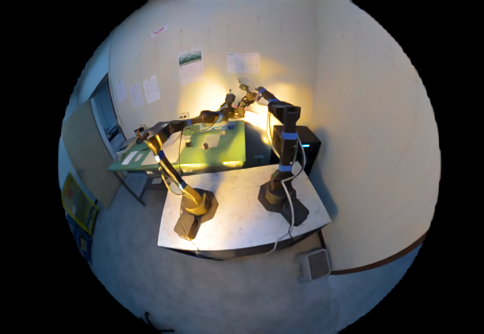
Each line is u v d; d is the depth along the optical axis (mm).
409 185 165
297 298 533
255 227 491
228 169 831
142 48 430
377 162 423
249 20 497
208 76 882
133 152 893
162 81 809
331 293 454
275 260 905
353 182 647
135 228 993
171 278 647
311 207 544
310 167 1200
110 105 1413
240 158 749
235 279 761
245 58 793
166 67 717
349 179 693
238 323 325
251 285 711
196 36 562
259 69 873
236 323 323
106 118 1389
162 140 265
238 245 428
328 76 713
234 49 722
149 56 551
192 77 859
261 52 754
